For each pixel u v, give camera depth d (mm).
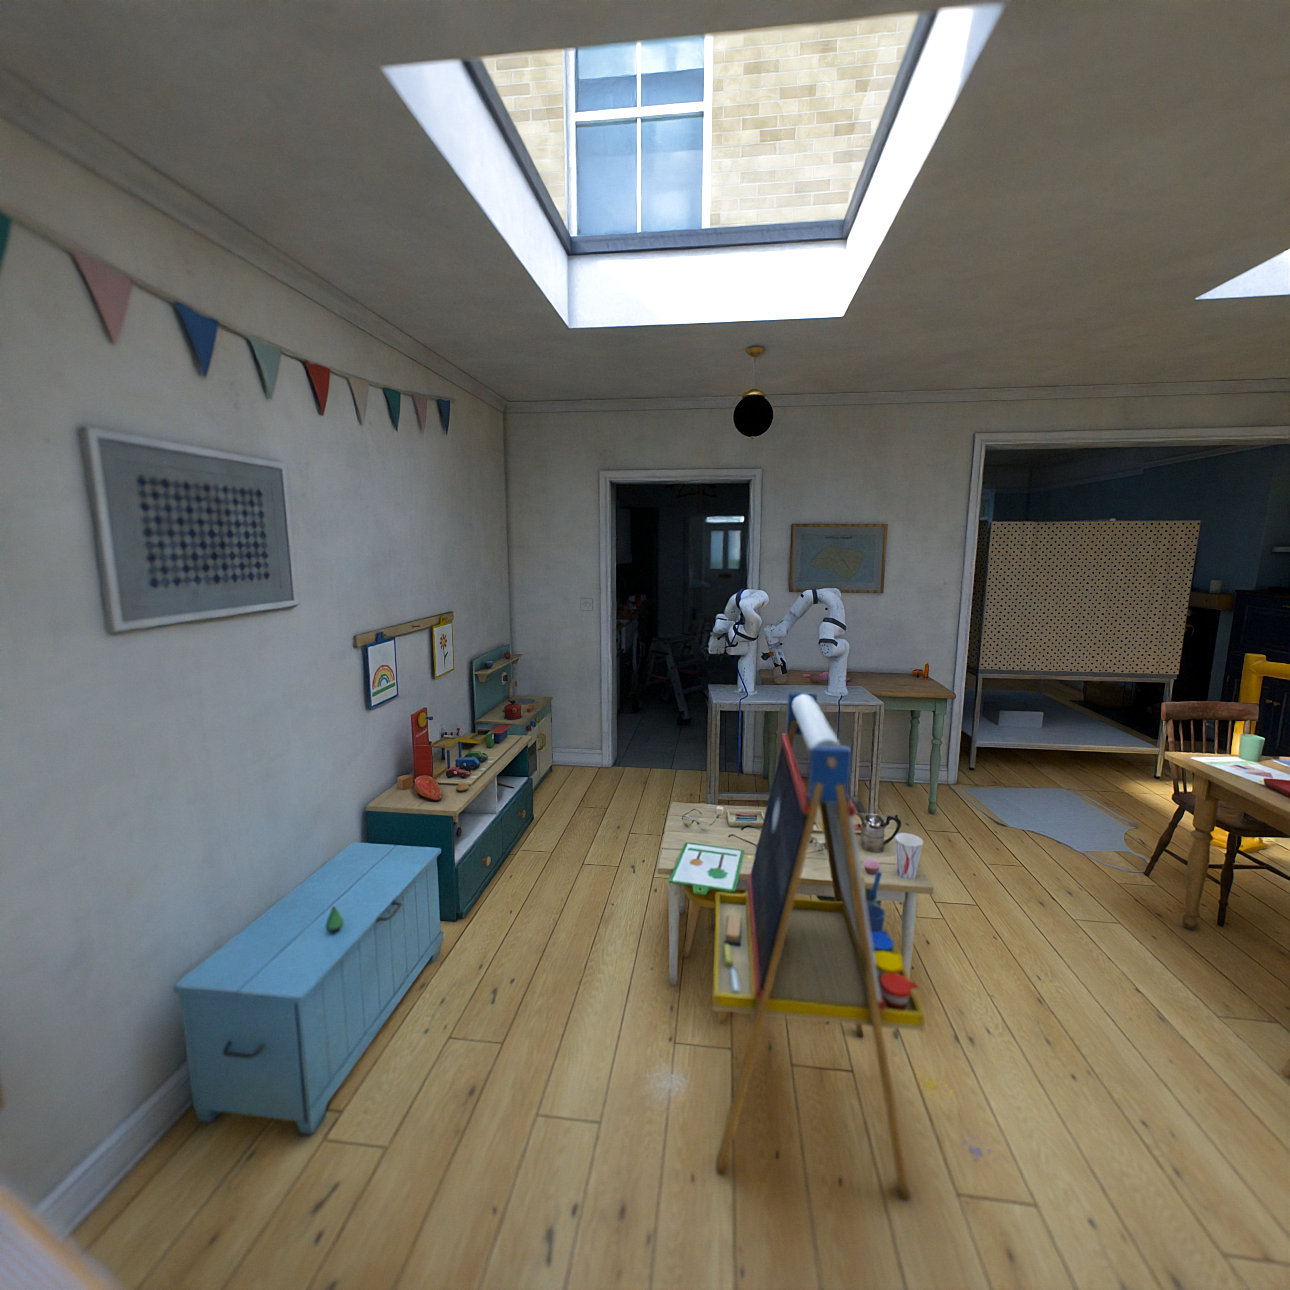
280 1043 1660
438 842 2599
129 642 1597
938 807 3813
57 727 1432
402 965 2149
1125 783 4217
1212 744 5053
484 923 2637
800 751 4296
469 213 1779
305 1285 1367
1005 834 3465
